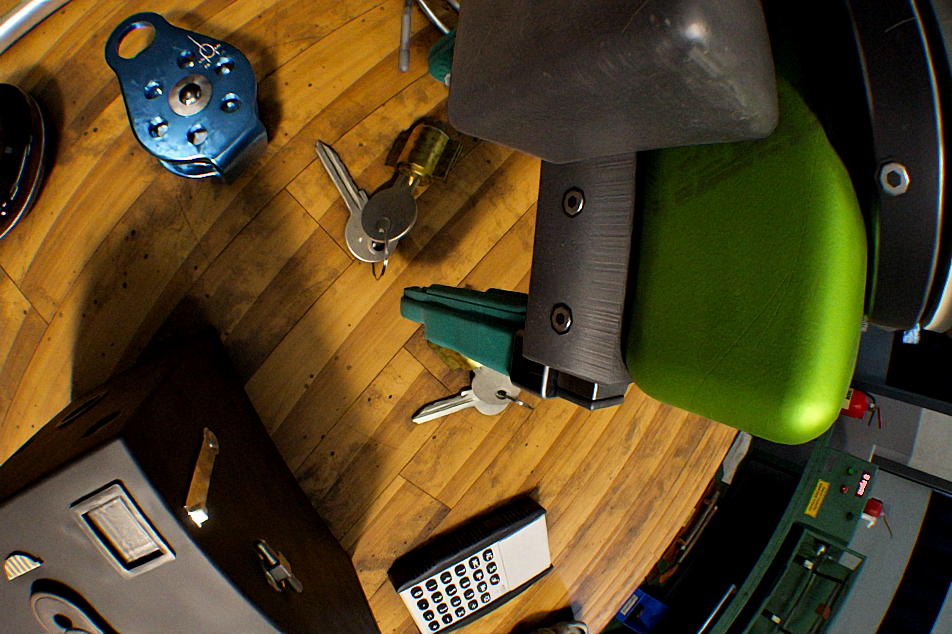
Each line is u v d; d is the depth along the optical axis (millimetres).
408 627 217
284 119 136
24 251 88
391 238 152
